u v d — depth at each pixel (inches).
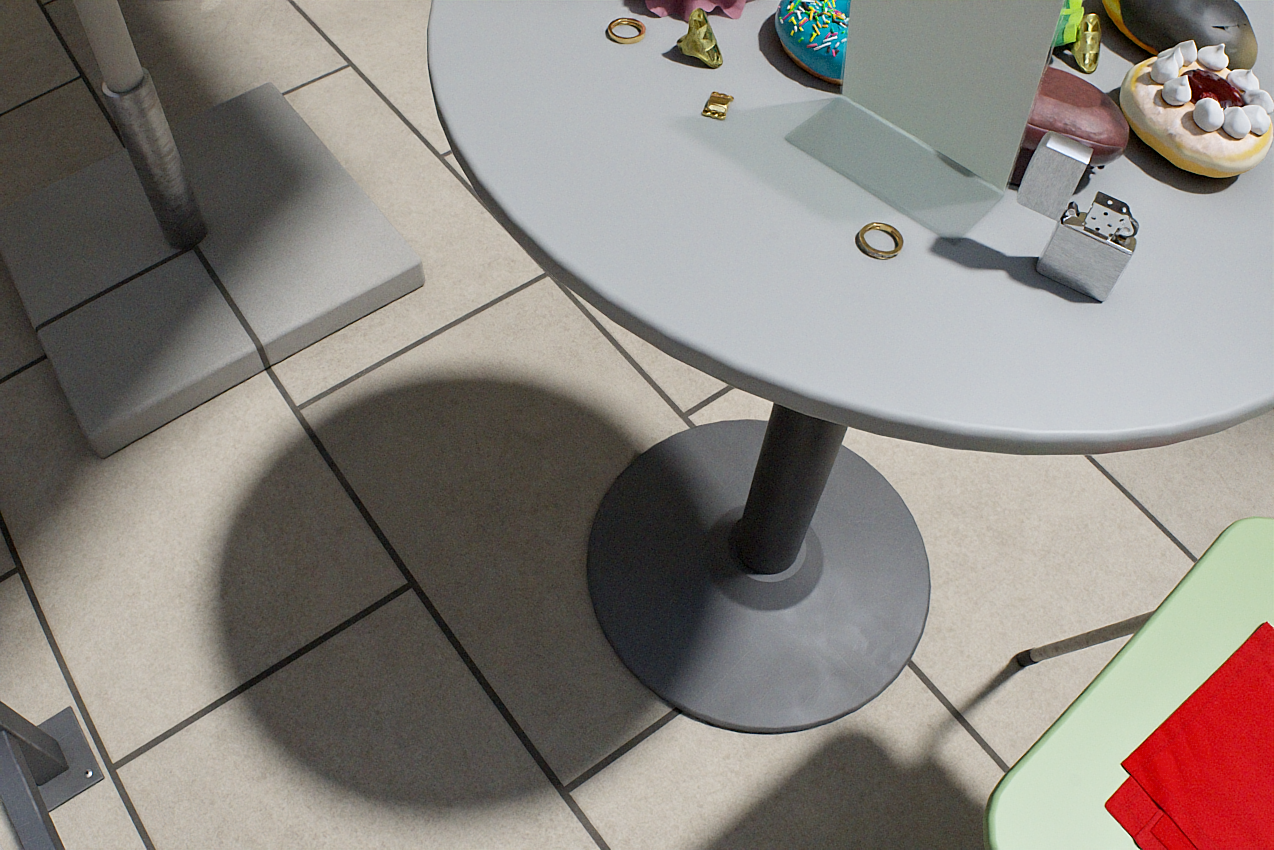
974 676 45.14
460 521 48.80
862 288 18.45
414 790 41.92
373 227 55.94
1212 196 20.28
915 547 47.93
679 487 49.08
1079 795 24.29
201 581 46.69
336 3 71.04
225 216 56.30
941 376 17.43
